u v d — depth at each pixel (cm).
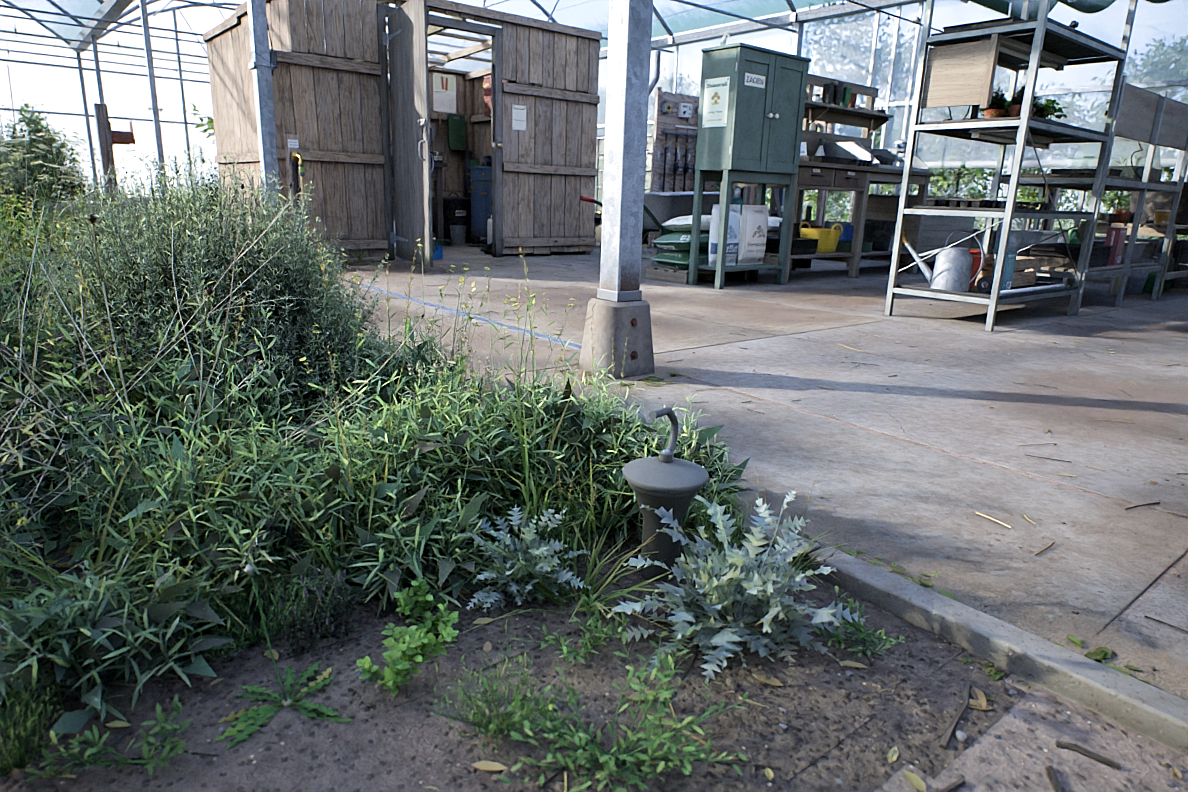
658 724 85.8
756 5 880.1
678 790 76.3
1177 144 496.2
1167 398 247.3
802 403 226.2
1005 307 464.4
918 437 196.8
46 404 120.6
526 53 668.7
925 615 106.5
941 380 262.6
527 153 692.2
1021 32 358.8
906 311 431.7
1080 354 319.4
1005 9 603.9
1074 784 79.2
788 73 499.6
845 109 626.9
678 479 110.4
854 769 80.0
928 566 126.3
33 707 76.1
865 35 1253.3
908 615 108.6
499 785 76.1
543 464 133.5
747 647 101.0
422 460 125.8
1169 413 228.7
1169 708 86.2
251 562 96.9
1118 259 494.7
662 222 604.4
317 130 571.5
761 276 603.7
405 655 89.1
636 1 224.9
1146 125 452.0
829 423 206.6
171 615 86.9
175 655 89.2
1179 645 105.7
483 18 635.9
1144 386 263.4
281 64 545.7
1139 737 86.6
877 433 200.1
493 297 430.6
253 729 81.8
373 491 111.9
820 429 200.9
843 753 82.2
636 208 243.0
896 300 480.3
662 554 115.4
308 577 106.1
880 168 598.3
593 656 97.8
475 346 292.6
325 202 587.2
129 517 101.3
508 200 690.4
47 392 152.4
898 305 456.5
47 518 123.4
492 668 94.5
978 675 96.8
